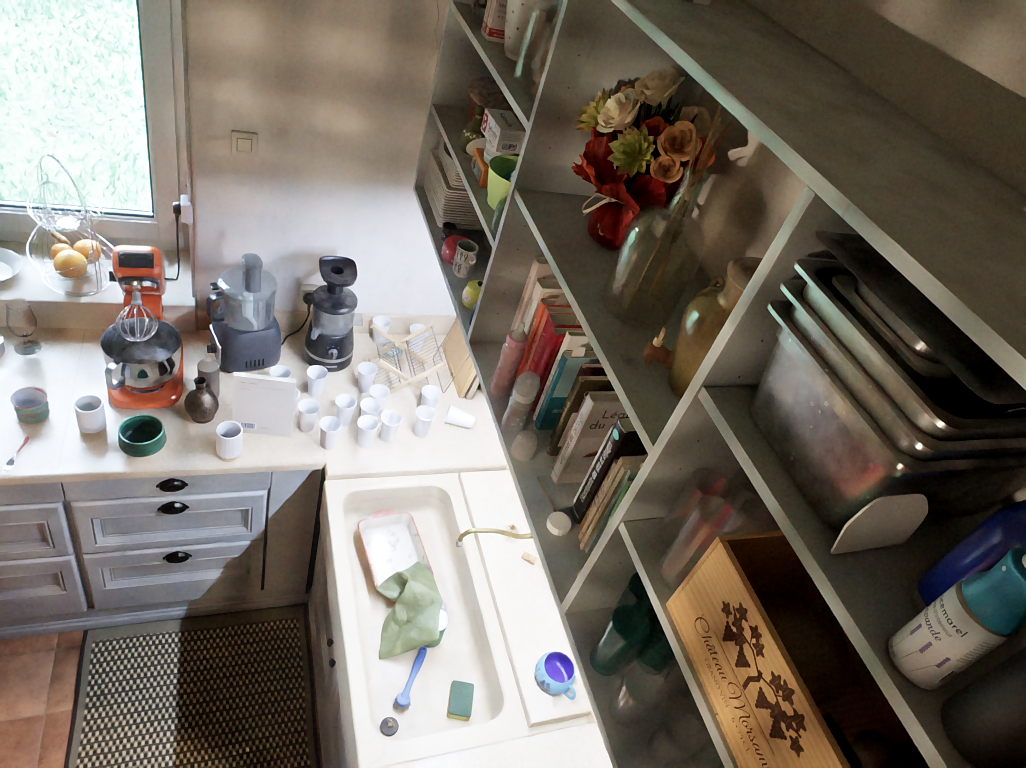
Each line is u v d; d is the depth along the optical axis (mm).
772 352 871
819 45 1218
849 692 1008
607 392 1427
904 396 690
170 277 2554
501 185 1714
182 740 2407
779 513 814
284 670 2662
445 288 2778
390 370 2462
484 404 2684
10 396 2156
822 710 975
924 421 673
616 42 1383
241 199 2292
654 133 1281
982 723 616
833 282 789
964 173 902
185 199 2277
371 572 2160
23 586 2343
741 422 909
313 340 2500
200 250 2376
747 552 975
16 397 2088
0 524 2099
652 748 1182
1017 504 674
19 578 2310
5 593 2329
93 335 2419
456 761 1738
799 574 1082
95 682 2465
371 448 2383
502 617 2042
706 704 943
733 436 887
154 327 2288
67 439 2101
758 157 1358
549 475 1567
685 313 1097
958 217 769
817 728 772
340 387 2549
